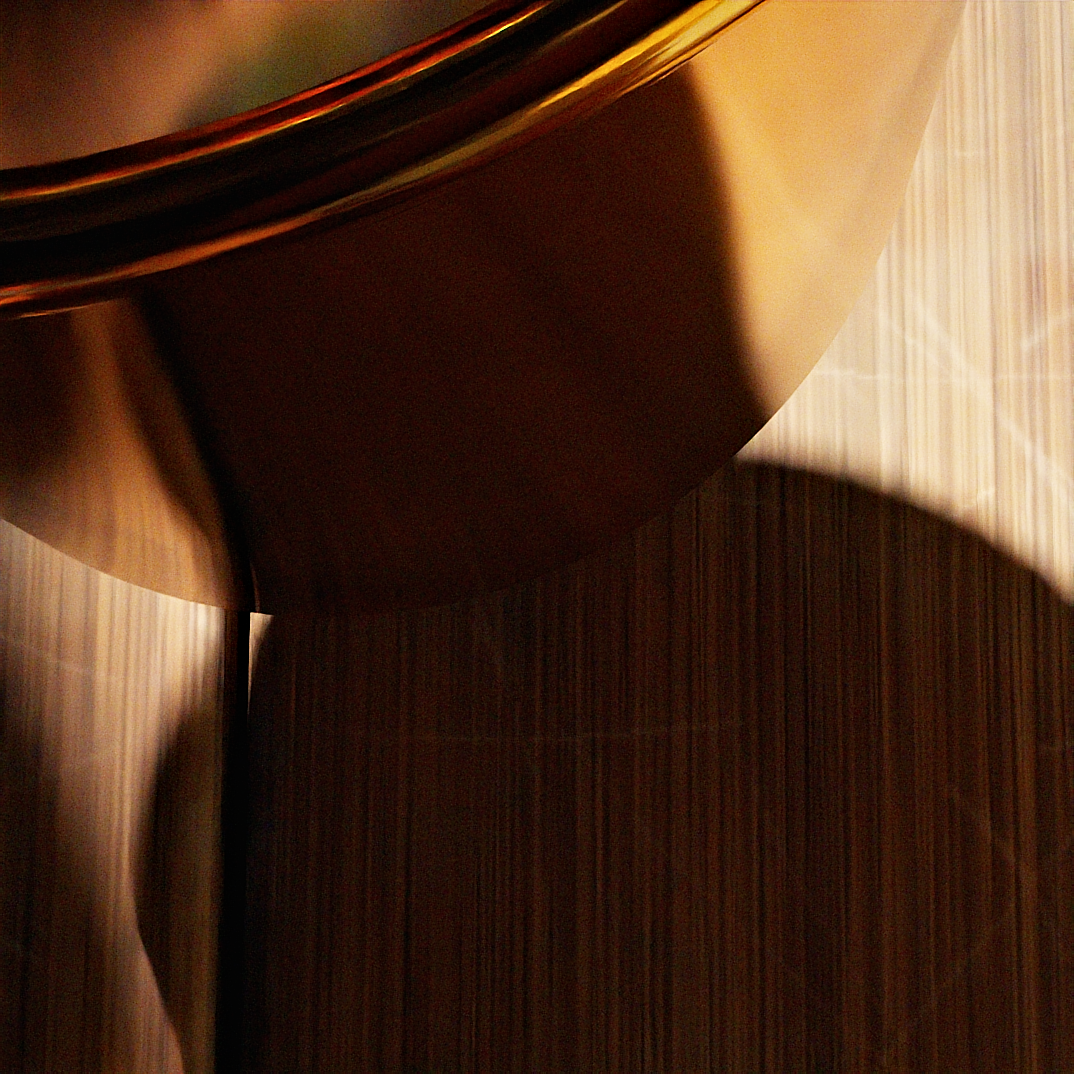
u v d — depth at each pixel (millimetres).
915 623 203
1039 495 204
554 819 202
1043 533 204
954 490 205
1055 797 200
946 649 203
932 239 209
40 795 205
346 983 201
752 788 202
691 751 203
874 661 203
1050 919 198
